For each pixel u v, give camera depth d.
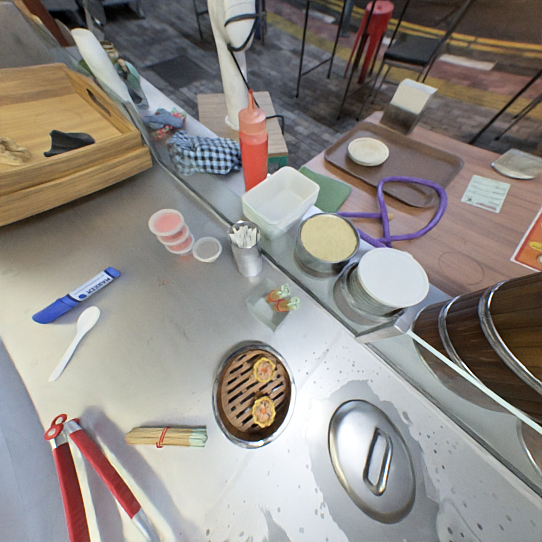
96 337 0.388
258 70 2.774
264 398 0.297
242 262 0.390
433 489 0.310
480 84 2.583
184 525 0.288
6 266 0.450
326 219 0.424
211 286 0.439
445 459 0.325
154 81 2.524
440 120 2.304
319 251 0.385
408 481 0.300
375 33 2.371
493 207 0.672
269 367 0.320
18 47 0.588
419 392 0.349
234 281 0.446
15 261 0.455
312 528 0.289
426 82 2.655
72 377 0.359
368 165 0.729
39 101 0.570
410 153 0.794
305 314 0.416
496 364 0.277
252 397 0.326
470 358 0.304
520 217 0.654
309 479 0.307
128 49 2.797
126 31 2.993
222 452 0.316
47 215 0.513
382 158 0.740
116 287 0.433
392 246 0.599
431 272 0.562
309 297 0.424
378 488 0.269
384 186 0.712
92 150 0.449
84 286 0.407
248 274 0.438
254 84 2.619
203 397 0.346
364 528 0.291
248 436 0.295
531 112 2.304
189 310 0.414
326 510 0.295
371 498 0.290
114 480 0.291
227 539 0.283
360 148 0.787
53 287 0.431
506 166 0.745
